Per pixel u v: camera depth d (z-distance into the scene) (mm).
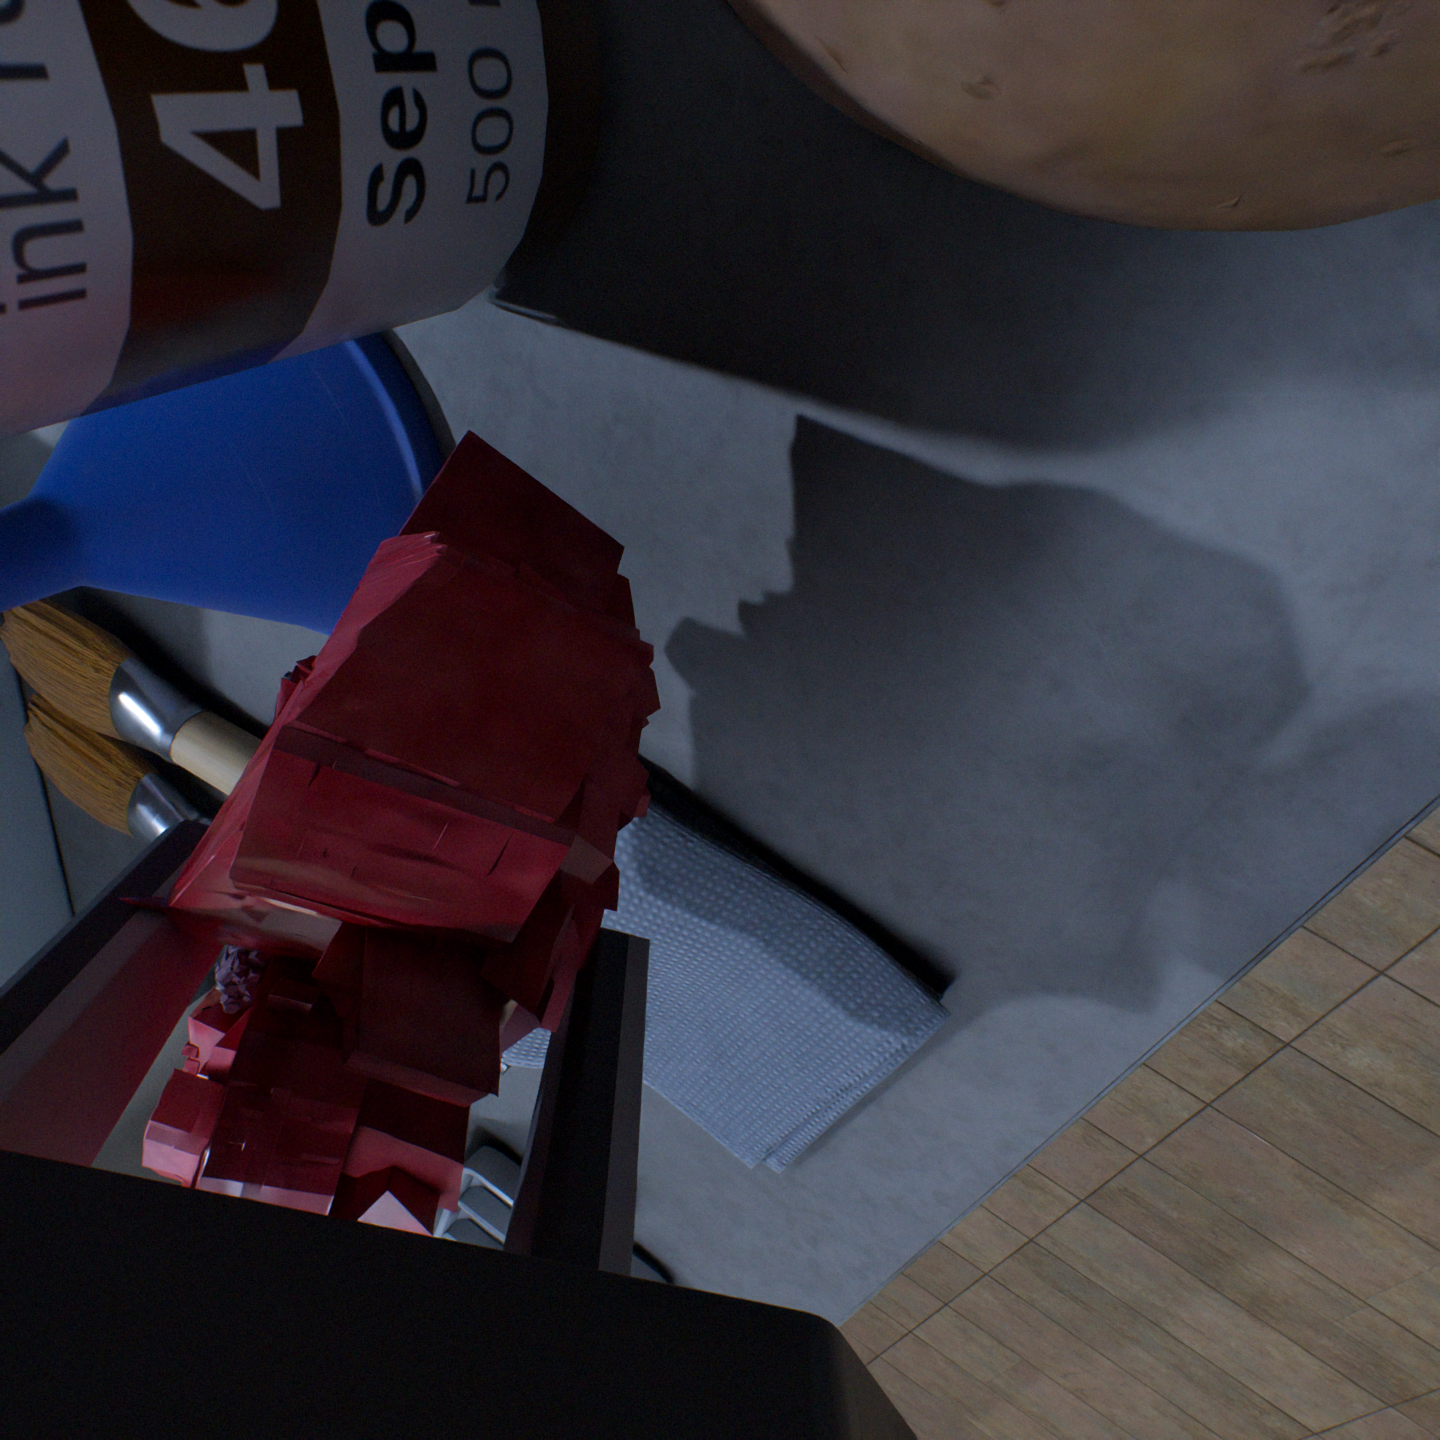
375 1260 73
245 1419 62
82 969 101
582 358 176
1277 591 141
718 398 167
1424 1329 1380
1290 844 158
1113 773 167
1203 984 179
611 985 128
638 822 212
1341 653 141
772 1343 77
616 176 156
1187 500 140
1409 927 1107
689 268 158
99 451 178
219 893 109
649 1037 256
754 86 141
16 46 80
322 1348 67
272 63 100
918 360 148
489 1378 69
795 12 66
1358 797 150
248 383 184
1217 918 171
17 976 99
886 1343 2074
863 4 60
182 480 181
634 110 150
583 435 184
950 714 176
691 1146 289
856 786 194
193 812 313
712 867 211
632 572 194
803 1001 221
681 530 184
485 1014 114
